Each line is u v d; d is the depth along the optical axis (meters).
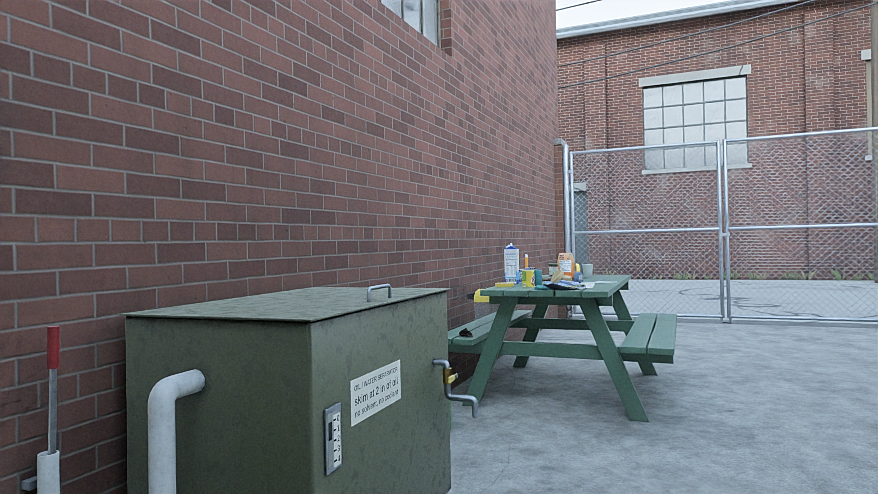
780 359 4.832
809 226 6.537
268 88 2.326
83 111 1.608
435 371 2.127
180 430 1.571
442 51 4.054
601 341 3.347
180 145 1.911
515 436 3.067
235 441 1.504
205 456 1.540
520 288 3.510
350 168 2.886
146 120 1.794
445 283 4.003
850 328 6.335
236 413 1.503
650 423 3.237
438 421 2.142
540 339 6.025
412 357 1.951
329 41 2.741
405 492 1.879
